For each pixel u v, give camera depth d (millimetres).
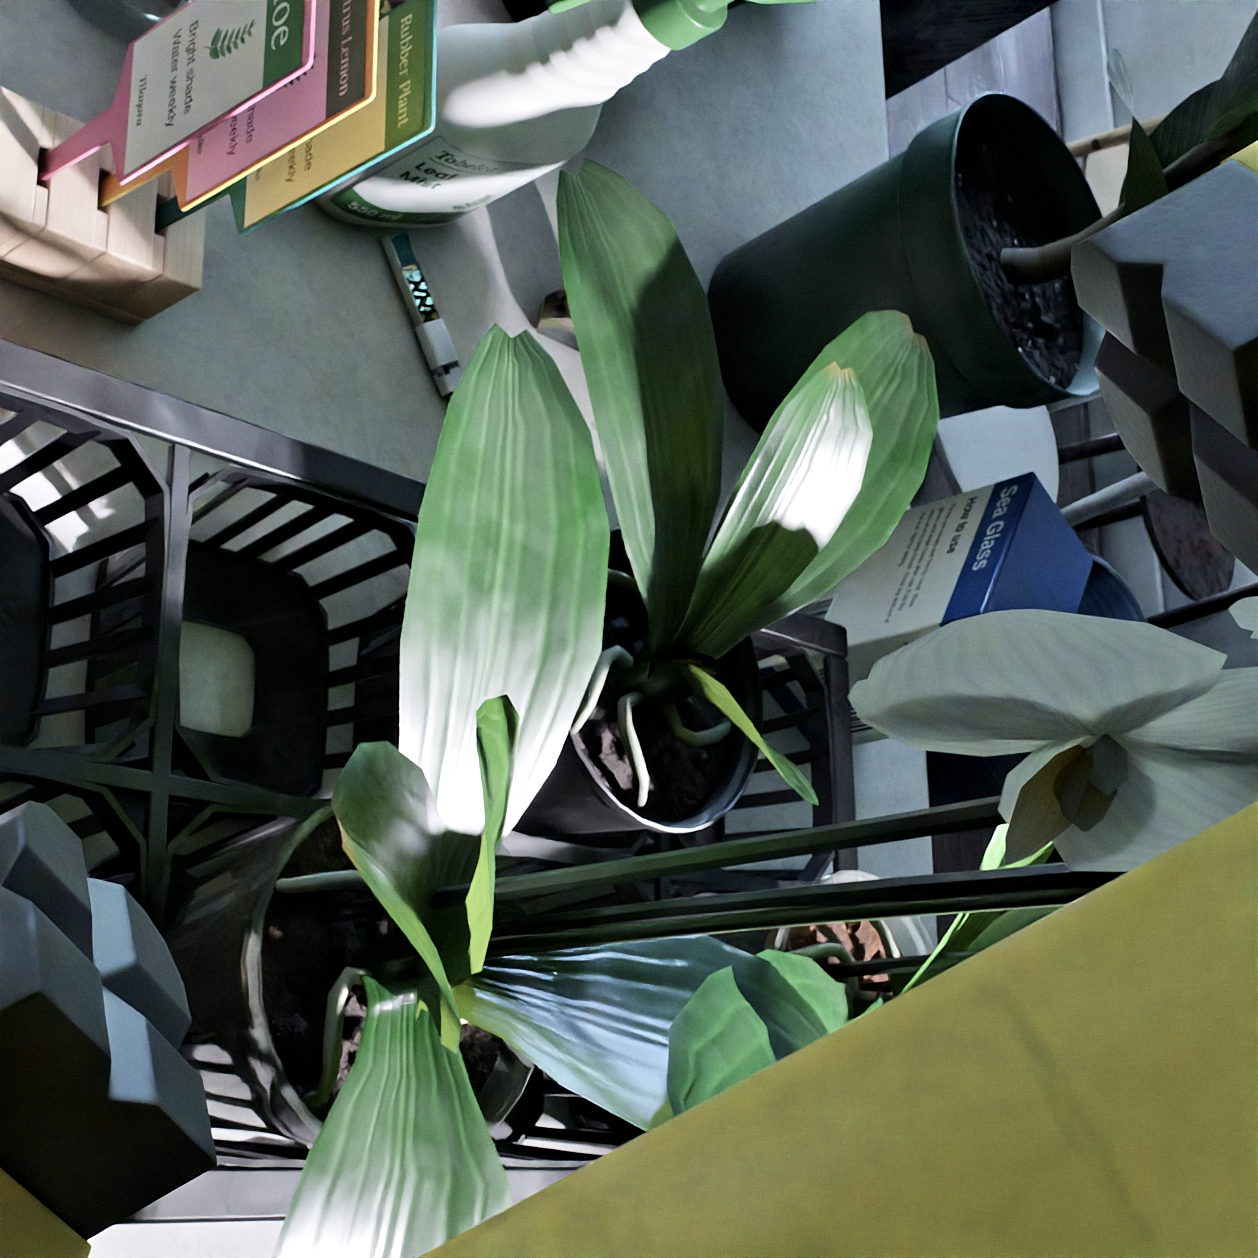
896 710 244
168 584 568
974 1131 56
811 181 1015
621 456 588
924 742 257
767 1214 56
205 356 679
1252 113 804
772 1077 61
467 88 675
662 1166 60
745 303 892
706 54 966
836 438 619
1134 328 102
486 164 705
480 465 515
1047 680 237
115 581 610
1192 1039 55
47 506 602
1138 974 58
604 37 653
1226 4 2859
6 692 586
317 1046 526
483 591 520
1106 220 830
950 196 796
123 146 562
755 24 1007
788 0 650
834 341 683
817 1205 56
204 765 564
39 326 629
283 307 712
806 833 402
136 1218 514
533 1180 625
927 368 730
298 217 728
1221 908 58
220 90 530
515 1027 521
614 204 586
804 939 702
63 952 95
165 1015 107
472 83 674
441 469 502
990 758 1741
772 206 981
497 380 526
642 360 598
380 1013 525
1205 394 97
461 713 520
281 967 525
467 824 535
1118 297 101
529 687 535
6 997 90
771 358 885
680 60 947
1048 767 251
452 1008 443
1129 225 101
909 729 248
